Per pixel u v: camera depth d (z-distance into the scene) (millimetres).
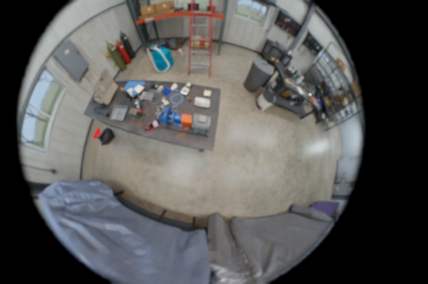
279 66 1388
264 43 2270
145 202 1454
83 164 1658
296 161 1502
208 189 1533
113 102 1176
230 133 1843
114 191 1493
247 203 1368
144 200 1468
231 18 1872
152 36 3099
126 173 1644
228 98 2093
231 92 2145
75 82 1166
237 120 1921
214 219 1148
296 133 1735
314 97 1143
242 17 1731
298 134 1720
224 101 2070
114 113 1093
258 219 1087
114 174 1626
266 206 1270
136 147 1817
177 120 897
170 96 1140
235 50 2798
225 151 1740
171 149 1790
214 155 1727
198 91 1147
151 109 1095
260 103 1819
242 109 1997
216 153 1737
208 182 1576
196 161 1707
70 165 1182
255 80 1723
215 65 2467
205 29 2596
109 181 1564
